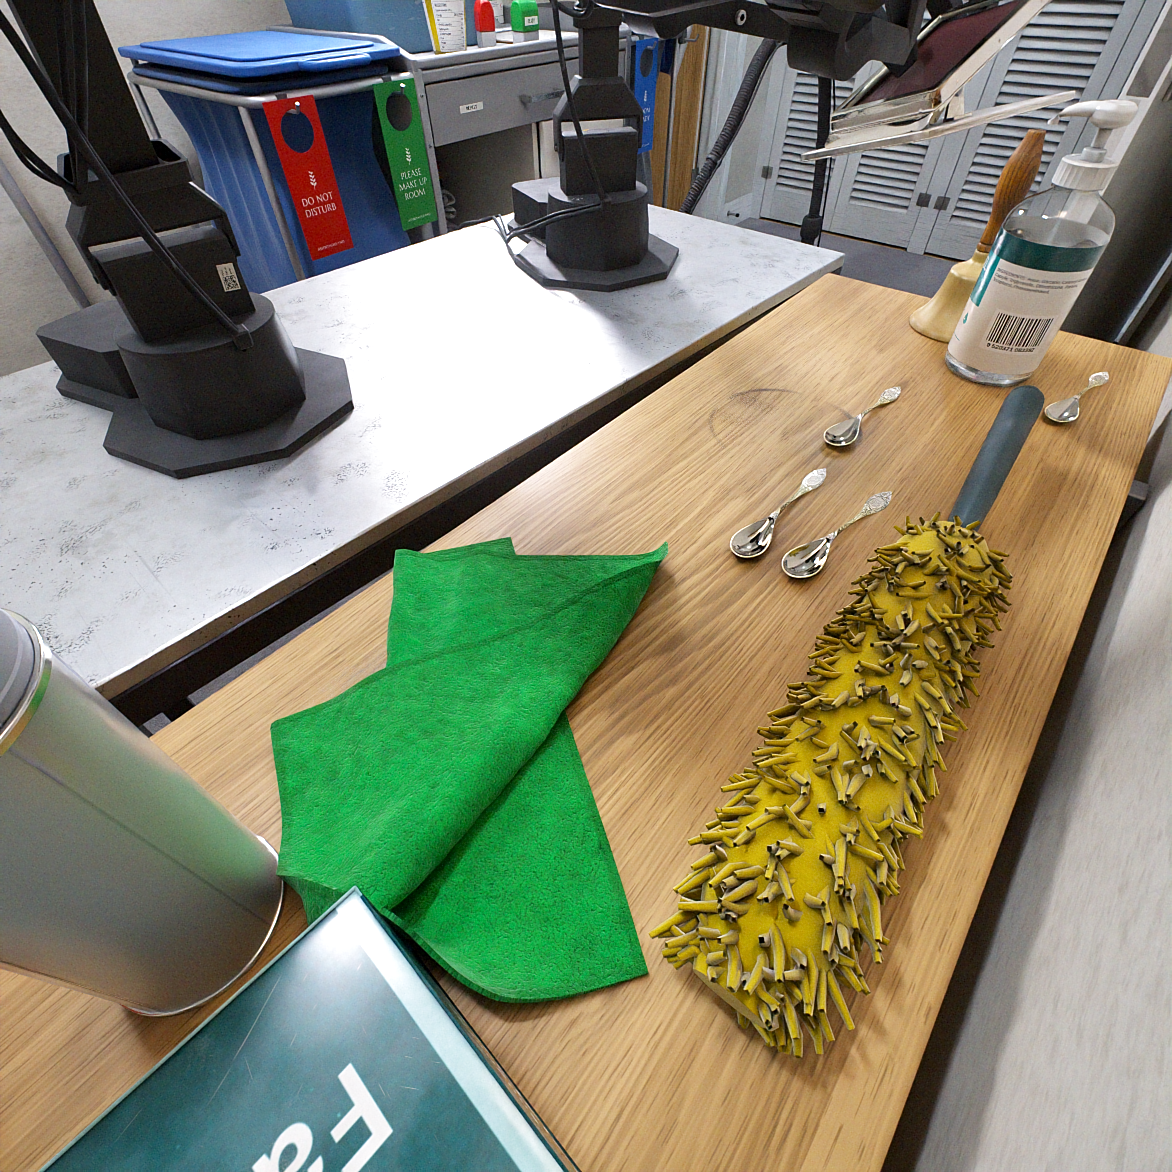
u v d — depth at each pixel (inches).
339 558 17.23
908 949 9.17
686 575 14.60
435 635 13.16
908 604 11.96
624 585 13.42
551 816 10.55
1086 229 18.52
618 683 12.51
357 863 9.40
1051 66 91.05
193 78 40.04
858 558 14.93
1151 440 22.26
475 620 13.31
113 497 18.60
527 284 29.68
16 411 22.13
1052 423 18.90
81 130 13.67
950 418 19.17
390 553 18.68
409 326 26.61
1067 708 13.80
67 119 13.07
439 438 20.59
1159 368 21.18
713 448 18.21
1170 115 37.10
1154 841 7.63
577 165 27.97
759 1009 7.71
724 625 13.53
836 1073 8.19
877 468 17.43
